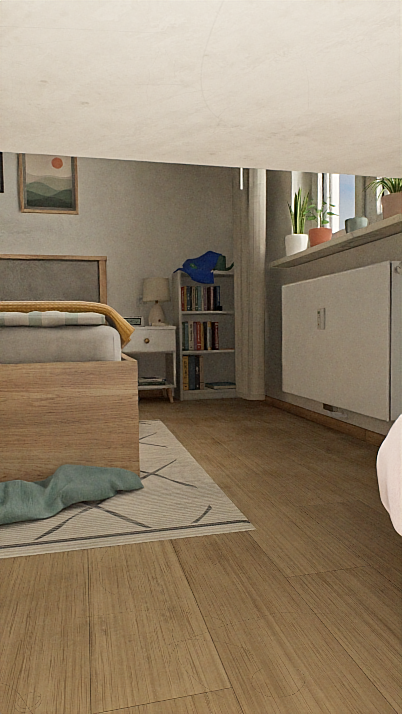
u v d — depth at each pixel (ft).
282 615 2.801
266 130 0.921
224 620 2.761
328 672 2.326
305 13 0.582
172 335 11.149
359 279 6.515
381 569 3.319
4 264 11.194
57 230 11.684
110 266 12.019
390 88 0.766
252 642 2.561
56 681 2.292
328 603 2.916
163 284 11.656
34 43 0.633
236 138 0.958
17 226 11.471
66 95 0.774
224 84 0.747
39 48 0.645
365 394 6.453
